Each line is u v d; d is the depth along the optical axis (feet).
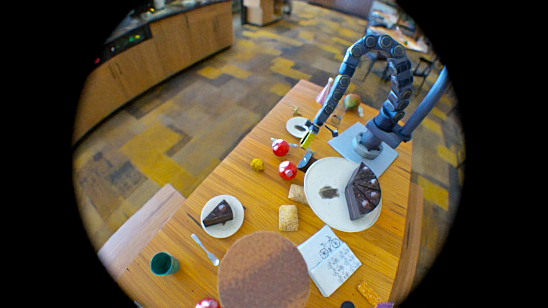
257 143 3.070
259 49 11.057
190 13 7.139
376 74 10.181
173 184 5.071
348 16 20.147
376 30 8.670
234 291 1.180
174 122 6.600
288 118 3.519
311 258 2.010
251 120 6.933
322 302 1.757
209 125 6.615
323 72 9.754
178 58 7.872
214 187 2.517
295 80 8.969
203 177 5.286
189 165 5.503
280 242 1.413
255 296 1.171
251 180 2.626
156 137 6.098
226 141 6.197
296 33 13.594
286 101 3.852
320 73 9.648
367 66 10.925
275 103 7.688
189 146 5.955
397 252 2.099
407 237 3.121
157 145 5.887
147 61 6.637
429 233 4.573
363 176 2.100
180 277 1.811
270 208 2.389
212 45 9.262
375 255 2.078
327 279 1.865
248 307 1.124
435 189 5.537
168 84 8.132
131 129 6.257
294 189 2.469
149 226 2.964
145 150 5.724
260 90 8.208
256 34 12.803
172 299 1.662
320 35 13.831
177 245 2.015
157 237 2.043
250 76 8.911
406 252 2.944
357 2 19.075
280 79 8.923
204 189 2.487
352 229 1.935
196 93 7.779
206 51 9.122
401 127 2.543
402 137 2.470
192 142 6.068
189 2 7.089
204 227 2.116
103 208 4.396
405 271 2.731
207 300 1.543
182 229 2.135
